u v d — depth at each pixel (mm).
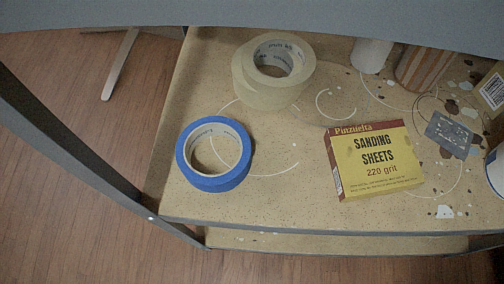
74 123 1022
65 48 1211
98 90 1095
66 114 1040
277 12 81
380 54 459
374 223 388
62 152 195
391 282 786
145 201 397
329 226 387
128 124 1023
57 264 779
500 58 84
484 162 429
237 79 439
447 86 505
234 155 434
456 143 443
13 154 952
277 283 789
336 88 494
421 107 480
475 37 79
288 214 394
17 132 170
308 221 390
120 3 79
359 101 482
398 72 484
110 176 316
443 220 388
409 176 389
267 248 725
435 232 387
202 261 814
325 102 480
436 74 436
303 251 722
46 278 755
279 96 423
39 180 909
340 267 810
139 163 954
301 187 412
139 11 82
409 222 388
